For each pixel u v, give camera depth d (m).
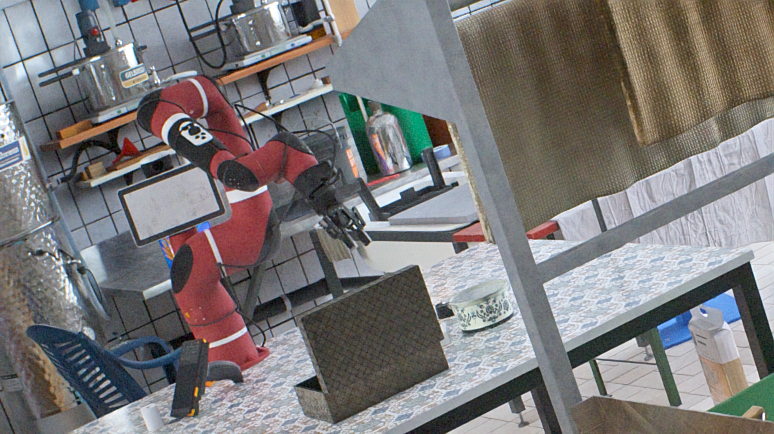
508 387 3.756
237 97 7.513
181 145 4.165
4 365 6.566
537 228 5.514
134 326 7.297
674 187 5.798
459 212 6.048
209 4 7.406
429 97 2.909
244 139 4.342
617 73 3.506
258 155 4.090
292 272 7.721
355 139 7.587
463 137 2.838
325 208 4.114
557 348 2.938
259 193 4.449
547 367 2.940
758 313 4.125
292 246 7.714
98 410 6.305
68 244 6.702
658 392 6.104
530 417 6.280
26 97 6.953
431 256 6.368
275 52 7.280
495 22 3.330
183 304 4.472
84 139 6.802
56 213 6.667
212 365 4.304
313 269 7.781
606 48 3.487
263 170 4.083
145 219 4.430
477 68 3.311
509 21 3.350
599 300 4.067
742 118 3.705
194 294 4.445
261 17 7.237
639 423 2.634
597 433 2.719
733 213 5.954
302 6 7.528
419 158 7.506
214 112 4.370
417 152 7.499
